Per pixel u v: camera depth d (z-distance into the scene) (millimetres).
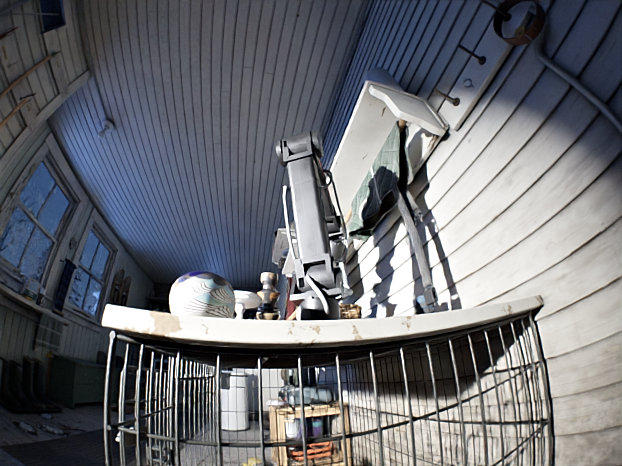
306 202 417
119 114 1365
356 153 804
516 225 368
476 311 245
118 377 2008
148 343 172
